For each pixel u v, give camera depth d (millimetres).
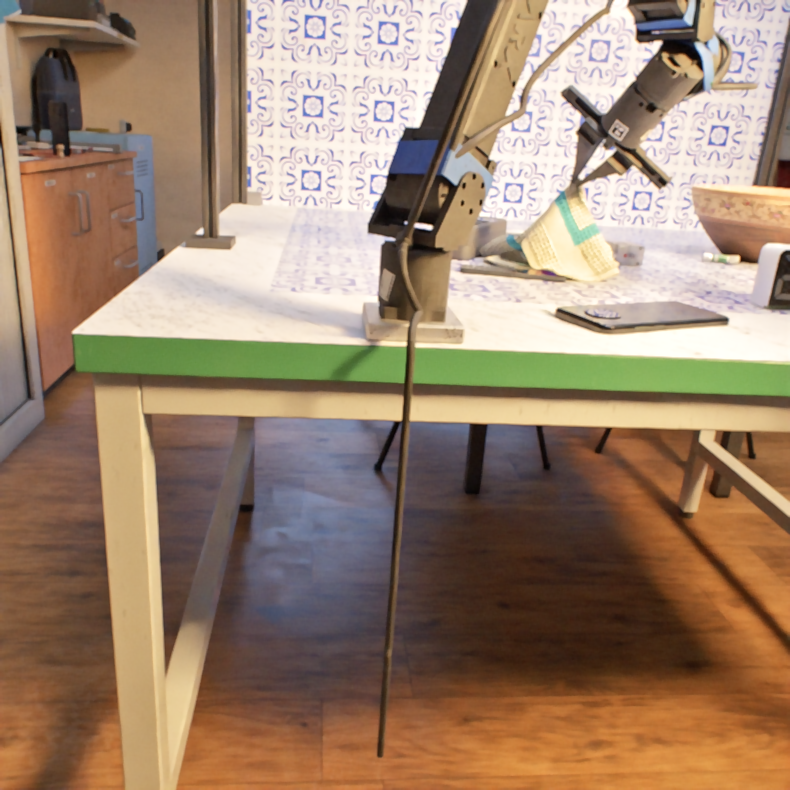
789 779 1121
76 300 2529
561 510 1900
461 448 2239
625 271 1032
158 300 687
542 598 1526
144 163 3572
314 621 1406
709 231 1234
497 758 1122
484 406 629
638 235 1488
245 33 1446
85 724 1132
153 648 684
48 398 2406
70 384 2544
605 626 1450
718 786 1099
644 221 1673
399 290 604
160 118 4011
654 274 1024
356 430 2320
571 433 2416
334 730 1153
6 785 1021
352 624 1404
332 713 1187
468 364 604
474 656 1340
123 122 3582
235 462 1536
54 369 2336
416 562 1624
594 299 826
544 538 1759
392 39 1499
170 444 2128
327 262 942
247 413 612
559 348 618
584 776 1101
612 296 850
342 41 1492
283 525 1737
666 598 1555
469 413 630
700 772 1122
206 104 943
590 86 1563
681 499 1905
